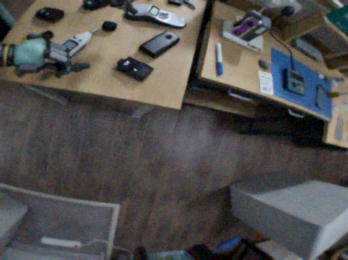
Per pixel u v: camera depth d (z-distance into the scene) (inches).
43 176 39.41
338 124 27.41
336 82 23.28
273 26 21.95
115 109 45.18
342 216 22.04
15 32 13.92
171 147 48.80
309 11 16.00
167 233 47.68
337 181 75.21
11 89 37.47
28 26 14.34
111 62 17.08
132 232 44.84
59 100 35.04
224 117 53.45
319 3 13.82
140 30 17.93
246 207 43.54
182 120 49.84
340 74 29.35
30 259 27.36
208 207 51.49
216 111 52.76
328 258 50.07
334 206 25.35
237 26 18.10
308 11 16.09
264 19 15.06
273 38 21.58
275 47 21.48
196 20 19.92
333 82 23.53
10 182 36.46
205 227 51.19
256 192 43.24
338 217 21.41
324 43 22.16
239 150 54.70
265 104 58.27
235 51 19.34
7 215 27.85
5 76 13.96
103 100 44.40
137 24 17.85
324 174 69.95
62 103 40.39
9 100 37.35
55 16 14.17
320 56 25.27
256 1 17.64
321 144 49.46
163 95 18.45
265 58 20.67
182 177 49.41
